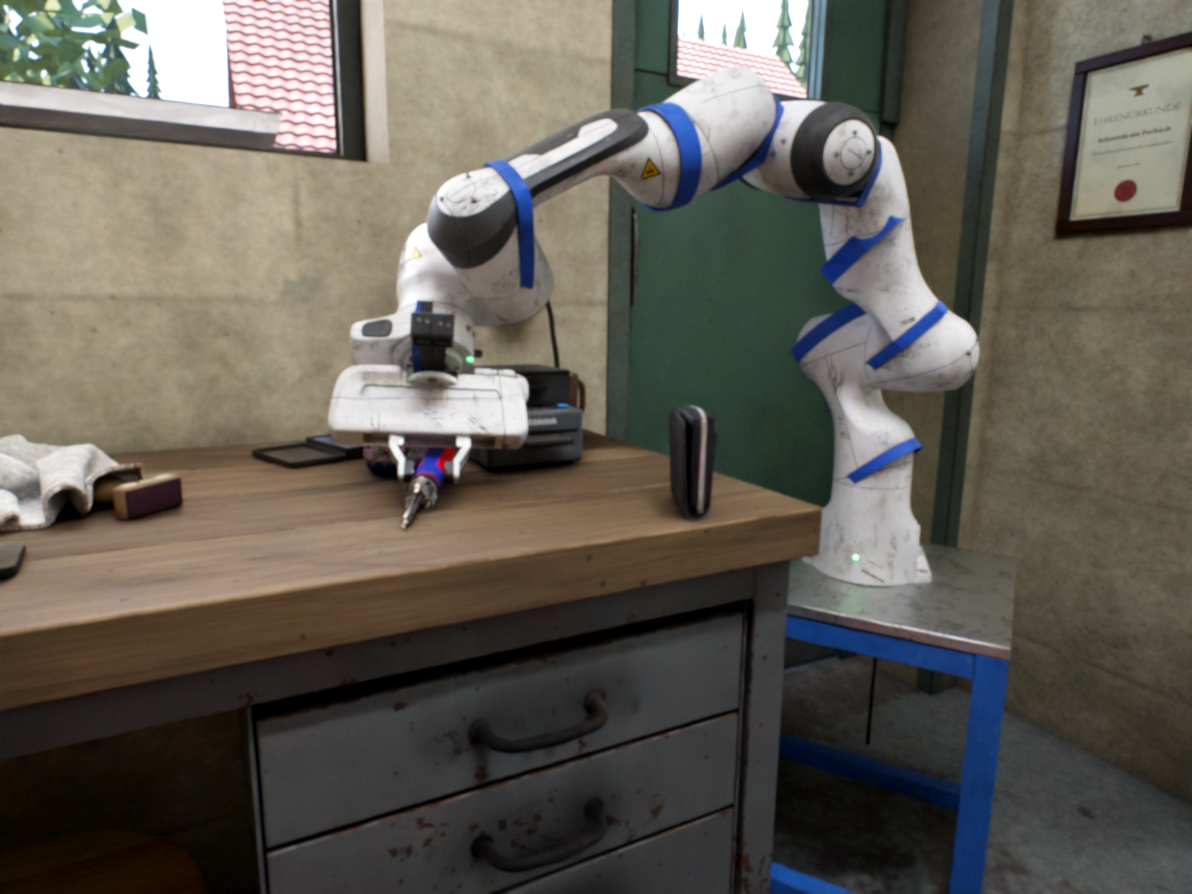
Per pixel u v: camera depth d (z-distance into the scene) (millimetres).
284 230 1024
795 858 1320
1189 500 1438
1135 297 1494
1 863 683
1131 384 1512
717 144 826
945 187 1738
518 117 1149
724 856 797
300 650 530
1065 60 1577
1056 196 1615
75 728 491
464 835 643
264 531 649
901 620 962
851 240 961
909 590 1065
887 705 1832
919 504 1868
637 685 703
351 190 1055
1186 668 1464
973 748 923
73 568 553
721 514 717
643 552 654
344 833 592
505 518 695
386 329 791
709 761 763
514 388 806
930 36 1742
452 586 576
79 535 631
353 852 598
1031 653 1743
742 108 826
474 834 647
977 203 1667
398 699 594
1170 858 1331
